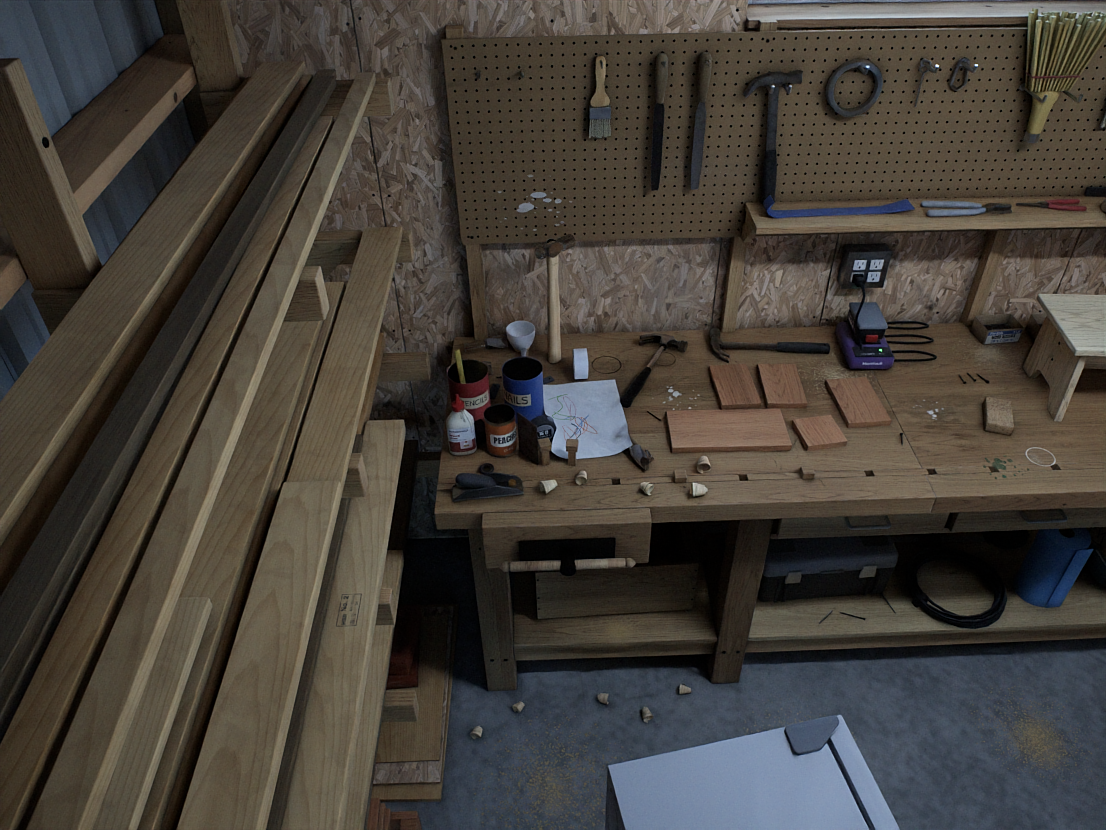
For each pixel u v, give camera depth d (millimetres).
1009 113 2063
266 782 962
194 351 1022
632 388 2235
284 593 1168
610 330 2498
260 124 1526
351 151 2128
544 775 2390
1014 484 1975
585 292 2412
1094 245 2356
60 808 596
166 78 1697
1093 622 2476
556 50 1943
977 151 2125
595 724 2506
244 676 1069
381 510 1783
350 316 1729
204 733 1037
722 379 2270
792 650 2546
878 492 1963
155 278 1118
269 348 1043
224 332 1052
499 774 2394
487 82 1985
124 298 1081
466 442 2056
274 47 1962
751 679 2614
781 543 2496
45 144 1061
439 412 2679
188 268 1174
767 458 2057
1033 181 2180
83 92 1586
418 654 2654
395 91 2036
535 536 1926
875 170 2151
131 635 709
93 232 1613
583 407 2214
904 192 2192
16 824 592
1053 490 1957
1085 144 2119
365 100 1683
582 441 2113
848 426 2133
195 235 1235
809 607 2540
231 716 1026
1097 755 2398
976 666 2631
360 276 1849
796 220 2118
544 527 1908
